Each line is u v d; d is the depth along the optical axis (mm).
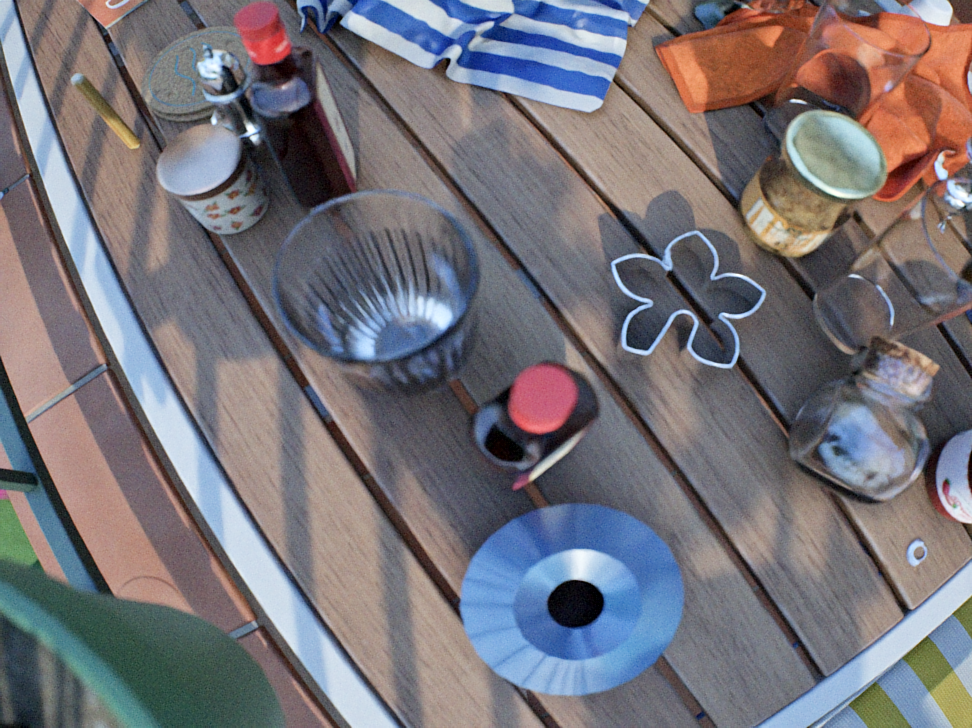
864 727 577
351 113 459
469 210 1230
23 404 524
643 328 421
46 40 494
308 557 395
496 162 448
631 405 415
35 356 533
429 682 377
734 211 438
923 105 419
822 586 384
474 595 344
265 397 416
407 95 462
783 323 421
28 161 591
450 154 450
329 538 397
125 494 506
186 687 146
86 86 371
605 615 336
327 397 415
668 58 453
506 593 334
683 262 430
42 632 123
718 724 367
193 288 433
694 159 456
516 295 427
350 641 383
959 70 457
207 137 381
